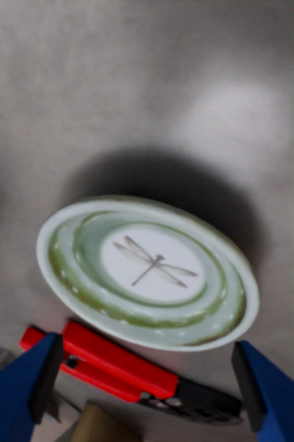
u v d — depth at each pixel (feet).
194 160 0.392
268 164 0.366
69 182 0.470
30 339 0.826
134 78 0.343
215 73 0.315
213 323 0.512
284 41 0.270
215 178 0.400
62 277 0.525
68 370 0.840
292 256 0.445
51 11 0.306
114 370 0.736
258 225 0.428
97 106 0.377
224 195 0.412
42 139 0.431
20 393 0.215
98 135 0.404
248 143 0.357
